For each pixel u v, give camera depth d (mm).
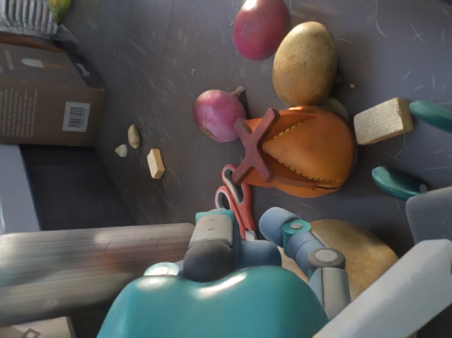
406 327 91
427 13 358
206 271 119
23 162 1050
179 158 741
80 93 1071
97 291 565
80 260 556
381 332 92
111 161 1052
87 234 591
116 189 1009
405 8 376
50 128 1079
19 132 1048
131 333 106
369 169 405
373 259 321
